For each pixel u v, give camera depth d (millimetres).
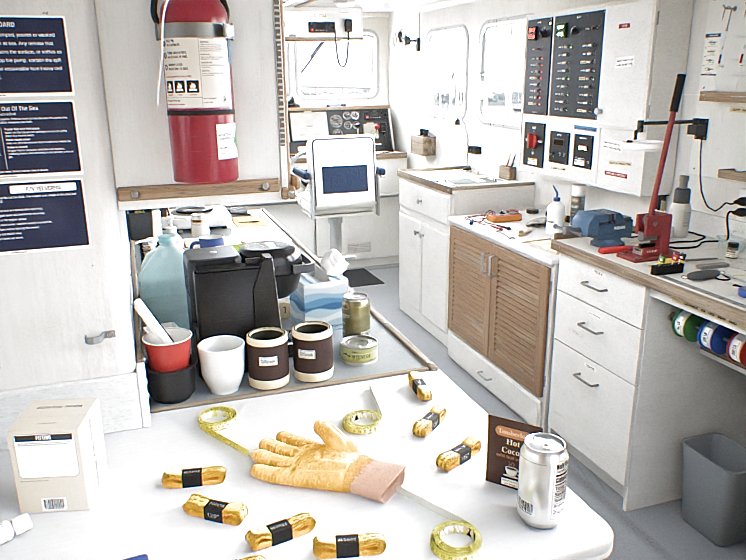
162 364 1330
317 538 918
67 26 1071
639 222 2399
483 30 4250
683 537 2370
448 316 3807
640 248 2399
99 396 1227
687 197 2657
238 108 1234
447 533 967
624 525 2436
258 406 1348
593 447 2626
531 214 3703
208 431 1242
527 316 3026
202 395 1397
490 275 3246
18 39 1053
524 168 3671
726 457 2421
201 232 2583
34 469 1004
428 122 5174
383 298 4938
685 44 2729
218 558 924
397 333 1699
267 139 1265
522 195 3881
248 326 1461
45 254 1149
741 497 2254
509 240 3134
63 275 1167
